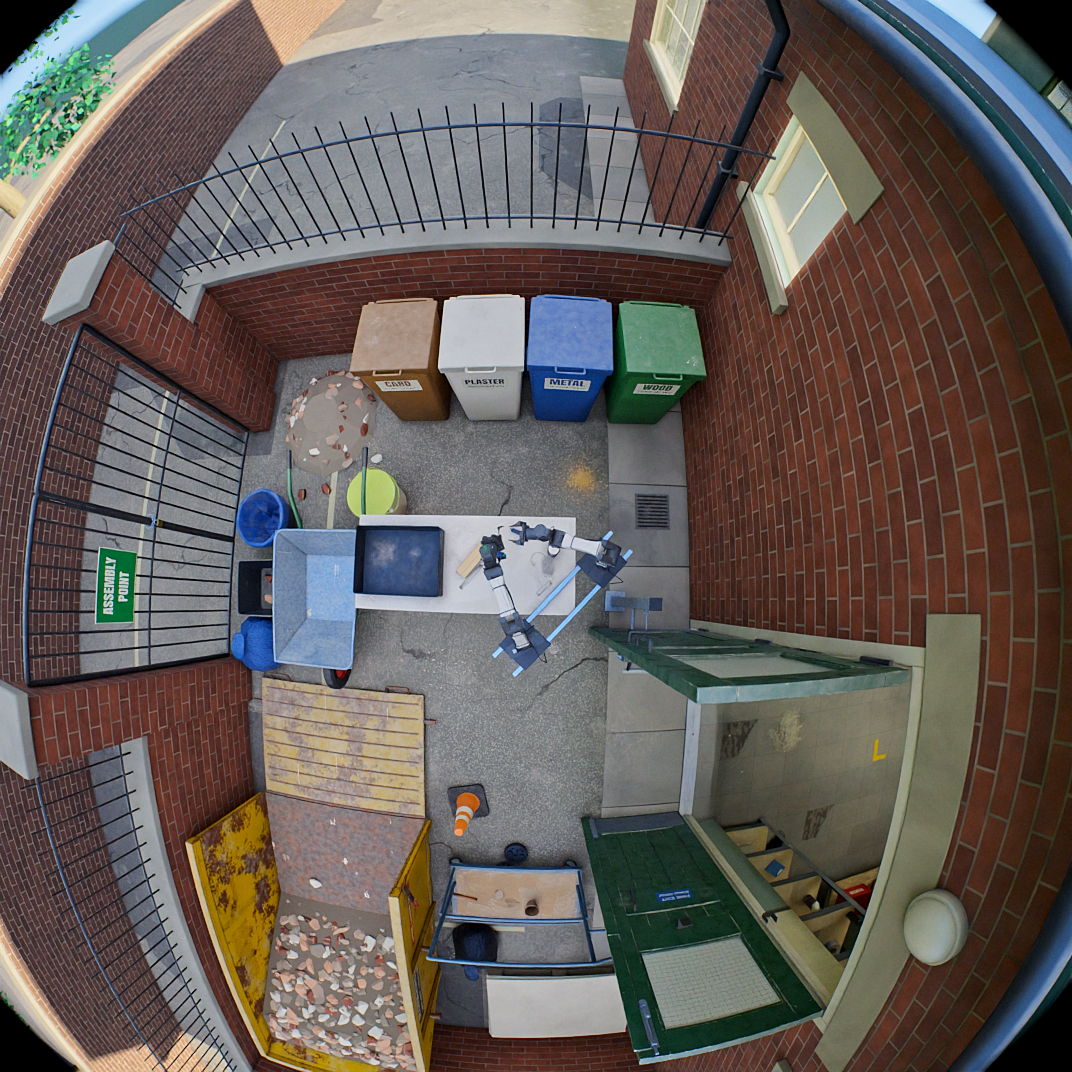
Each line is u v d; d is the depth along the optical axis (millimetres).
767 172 1556
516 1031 2318
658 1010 1032
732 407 2318
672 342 2314
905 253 876
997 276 572
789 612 1728
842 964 1138
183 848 1861
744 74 1407
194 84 2736
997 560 698
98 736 1416
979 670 719
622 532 3091
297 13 3704
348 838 2699
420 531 2337
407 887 1930
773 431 1875
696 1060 1425
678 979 1201
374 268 2293
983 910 449
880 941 733
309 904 2567
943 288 768
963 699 750
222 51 2809
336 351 3239
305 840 2686
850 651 1287
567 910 2550
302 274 2254
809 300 1453
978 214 557
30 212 1543
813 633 1532
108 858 2600
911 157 699
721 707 2919
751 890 1837
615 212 3499
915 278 866
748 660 1523
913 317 915
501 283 2507
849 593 1322
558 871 2600
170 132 2823
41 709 1099
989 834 542
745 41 1258
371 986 2126
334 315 2741
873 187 903
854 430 1284
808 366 1535
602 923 2676
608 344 2309
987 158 341
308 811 2723
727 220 2067
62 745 1174
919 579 982
